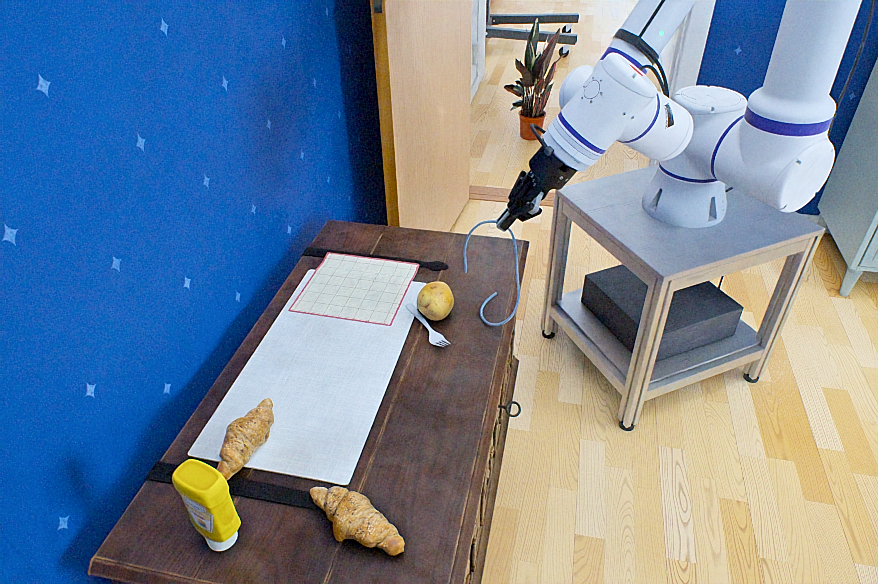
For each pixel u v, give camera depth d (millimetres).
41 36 747
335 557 860
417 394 1095
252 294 1347
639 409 1611
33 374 795
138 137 935
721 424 1670
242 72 1200
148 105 948
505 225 1133
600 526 1439
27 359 783
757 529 1425
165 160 1004
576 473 1555
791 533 1416
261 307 1396
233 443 963
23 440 792
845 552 1378
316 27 1504
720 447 1610
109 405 942
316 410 1065
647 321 1444
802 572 1344
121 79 886
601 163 2919
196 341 1154
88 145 840
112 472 967
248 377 1131
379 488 944
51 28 760
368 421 1044
